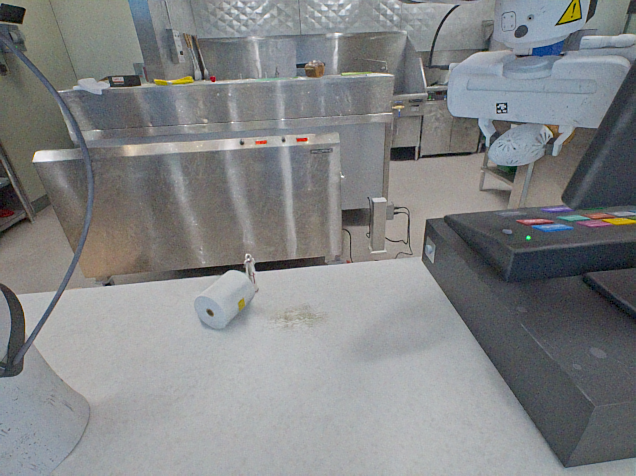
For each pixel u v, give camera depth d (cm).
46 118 361.3
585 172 34.8
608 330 38.9
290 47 443.7
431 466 36.6
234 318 59.0
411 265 71.7
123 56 413.9
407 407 42.8
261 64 448.9
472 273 50.9
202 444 39.6
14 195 309.9
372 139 245.9
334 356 50.6
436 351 50.7
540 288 46.3
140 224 181.2
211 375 48.4
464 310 54.5
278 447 39.0
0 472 33.5
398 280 67.1
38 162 161.2
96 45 405.7
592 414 31.2
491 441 38.7
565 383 34.1
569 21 33.4
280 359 50.5
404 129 426.8
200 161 169.6
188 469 37.2
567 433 34.4
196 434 40.7
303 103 228.2
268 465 37.3
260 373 48.3
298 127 234.7
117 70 419.9
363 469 36.6
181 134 228.0
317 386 46.1
